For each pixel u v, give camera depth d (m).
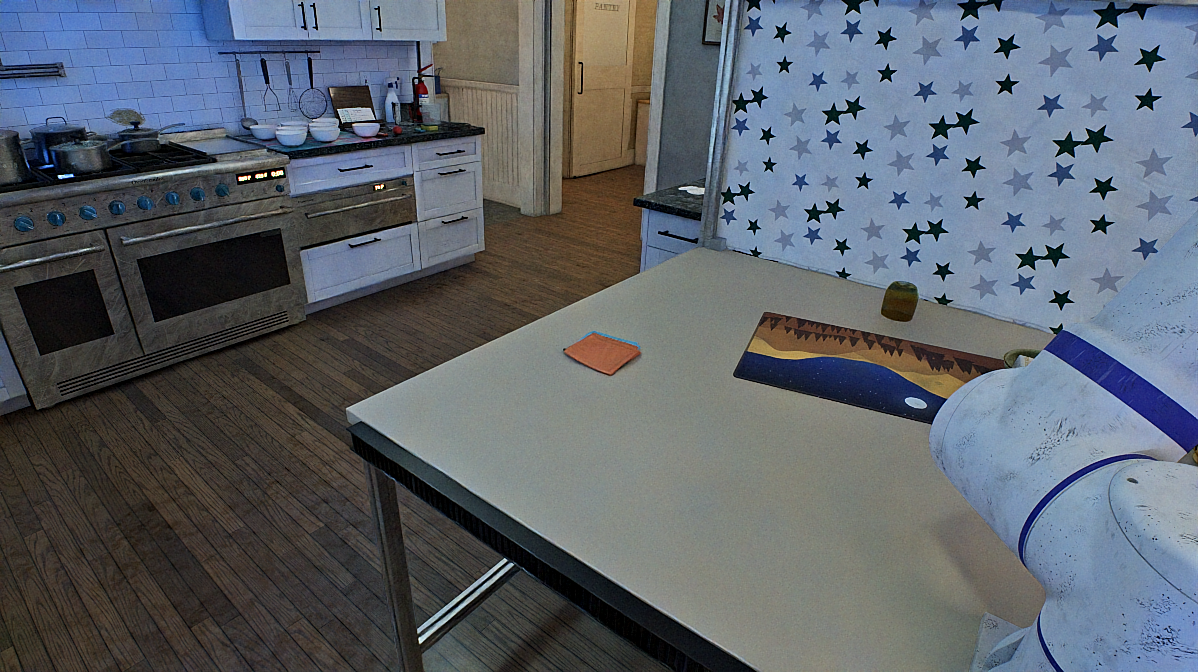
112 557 1.786
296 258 3.061
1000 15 1.335
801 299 1.603
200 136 3.068
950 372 1.268
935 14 1.417
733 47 1.692
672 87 4.271
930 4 1.415
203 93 3.052
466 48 5.370
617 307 1.506
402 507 2.055
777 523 0.852
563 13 4.780
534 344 1.311
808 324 1.457
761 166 1.806
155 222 2.510
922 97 1.494
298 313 3.225
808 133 1.689
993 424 0.624
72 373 2.426
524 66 4.835
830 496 0.907
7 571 1.708
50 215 2.199
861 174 1.640
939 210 1.554
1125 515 0.458
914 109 1.513
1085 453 0.543
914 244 1.622
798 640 0.683
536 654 1.585
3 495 1.986
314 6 3.014
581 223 5.204
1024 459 0.577
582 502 0.876
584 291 3.842
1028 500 0.558
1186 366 0.526
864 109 1.582
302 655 1.544
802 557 0.796
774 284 1.694
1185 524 0.435
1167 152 1.237
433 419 1.045
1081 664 0.491
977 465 0.625
